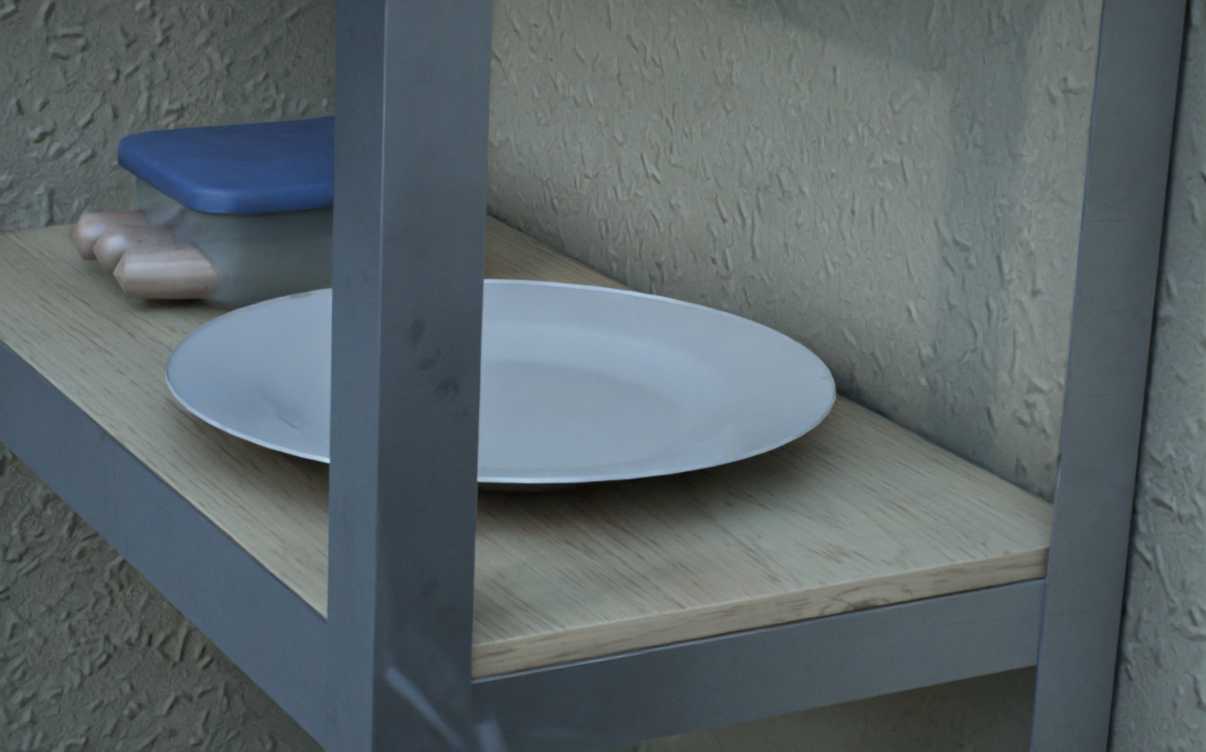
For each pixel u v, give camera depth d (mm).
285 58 1497
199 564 1018
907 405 1149
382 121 834
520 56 1408
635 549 996
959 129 1097
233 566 988
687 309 1206
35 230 1377
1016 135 1066
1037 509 1053
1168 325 1002
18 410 1187
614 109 1332
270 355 1137
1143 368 1008
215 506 1019
